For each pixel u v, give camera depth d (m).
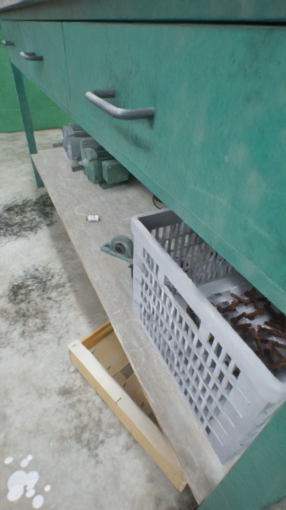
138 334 0.645
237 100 0.166
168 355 0.549
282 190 0.154
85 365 0.709
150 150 0.278
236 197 0.187
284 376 0.569
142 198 1.147
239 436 0.383
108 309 0.700
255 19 0.147
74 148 1.329
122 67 0.287
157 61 0.229
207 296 0.733
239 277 0.790
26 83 2.242
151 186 0.303
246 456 0.262
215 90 0.180
